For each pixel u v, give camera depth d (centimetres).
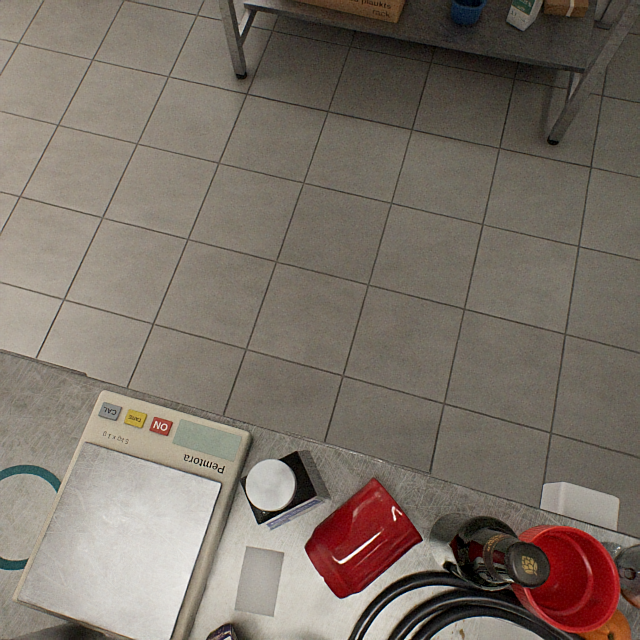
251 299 164.4
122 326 162.8
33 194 179.0
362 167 178.8
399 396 153.3
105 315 164.1
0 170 182.5
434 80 189.7
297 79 191.6
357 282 165.5
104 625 52.1
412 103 186.7
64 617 53.2
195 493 55.8
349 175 178.0
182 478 56.3
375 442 149.3
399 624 54.3
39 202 178.2
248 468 60.6
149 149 183.6
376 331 159.9
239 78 191.9
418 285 164.4
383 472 60.1
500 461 146.7
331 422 151.4
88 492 56.2
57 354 160.4
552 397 152.0
